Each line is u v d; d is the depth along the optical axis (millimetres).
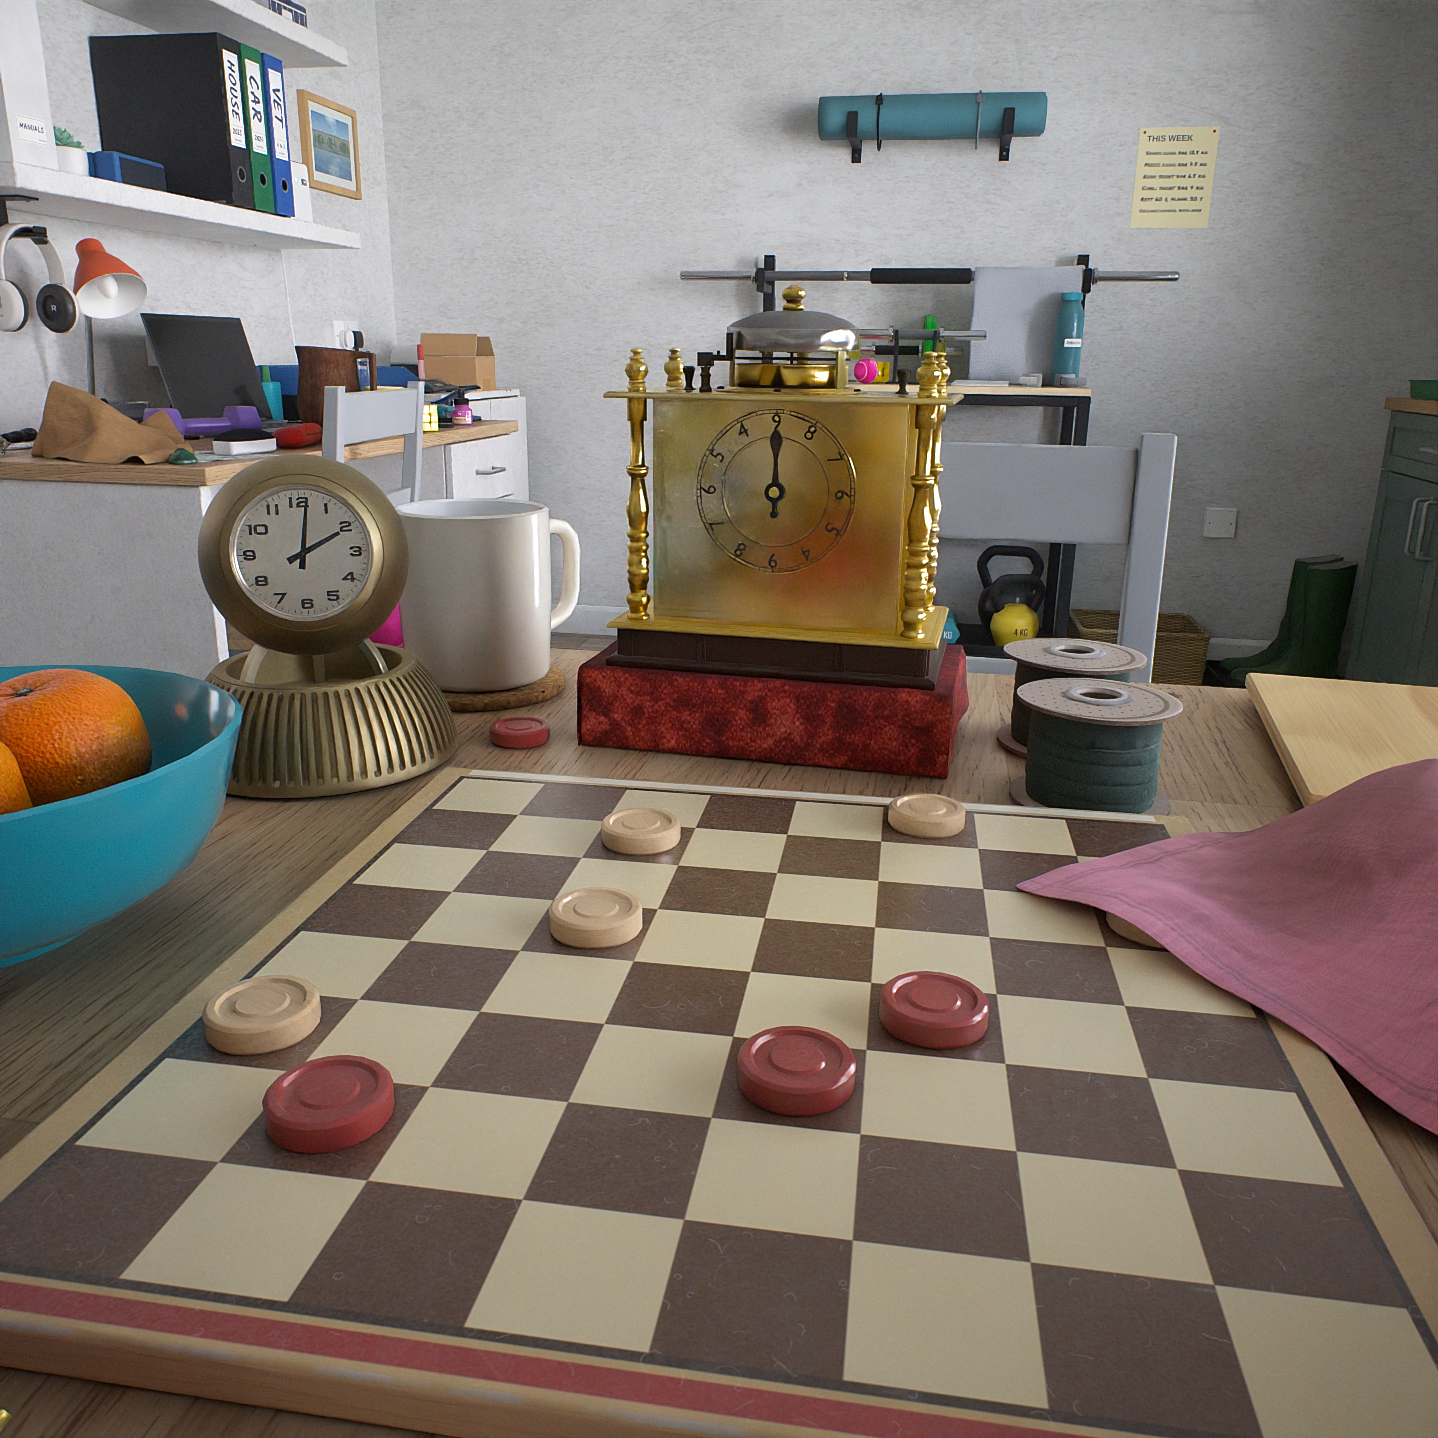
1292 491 3503
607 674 548
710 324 3673
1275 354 3407
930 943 355
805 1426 195
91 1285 222
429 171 3696
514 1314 216
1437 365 3339
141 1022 328
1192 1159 261
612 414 3809
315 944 349
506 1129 268
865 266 3542
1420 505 2828
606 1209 243
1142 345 3465
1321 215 3287
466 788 475
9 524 1914
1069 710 467
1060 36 3279
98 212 2279
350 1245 232
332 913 369
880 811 457
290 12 2804
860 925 365
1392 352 3351
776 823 444
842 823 444
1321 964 344
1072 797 475
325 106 3312
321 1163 256
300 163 2979
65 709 377
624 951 348
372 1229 237
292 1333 212
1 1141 279
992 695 655
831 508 515
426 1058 294
